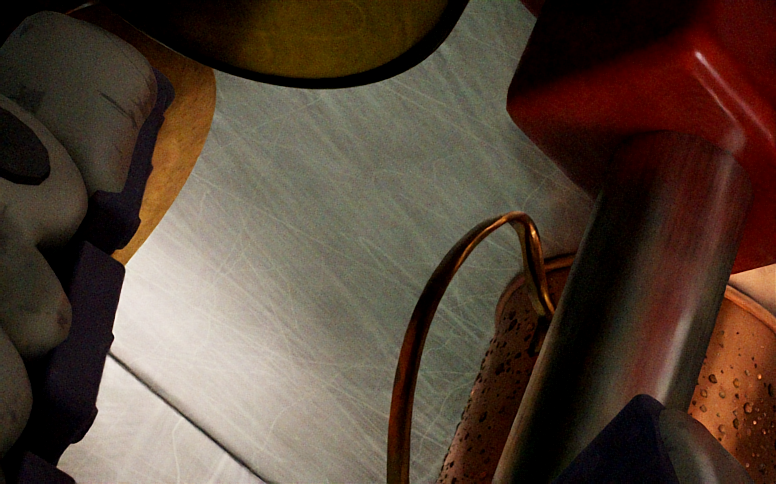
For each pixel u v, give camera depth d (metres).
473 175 0.483
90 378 0.117
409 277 0.526
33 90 0.141
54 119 0.138
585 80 0.369
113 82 0.146
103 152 0.138
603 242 0.357
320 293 0.547
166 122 0.454
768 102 0.361
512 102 0.382
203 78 0.450
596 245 0.357
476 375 0.552
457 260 0.454
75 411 0.115
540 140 0.384
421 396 0.570
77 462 0.594
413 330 0.443
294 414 0.603
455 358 0.549
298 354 0.575
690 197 0.360
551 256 0.498
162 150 0.464
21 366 0.112
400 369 0.440
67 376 0.116
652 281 0.348
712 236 0.359
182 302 0.575
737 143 0.365
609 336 0.342
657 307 0.346
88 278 0.126
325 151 0.496
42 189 0.128
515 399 0.472
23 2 0.420
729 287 0.481
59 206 0.128
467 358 0.547
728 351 0.475
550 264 0.496
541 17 0.393
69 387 0.115
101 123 0.141
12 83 0.142
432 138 0.478
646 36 0.359
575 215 0.482
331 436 0.606
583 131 0.377
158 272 0.567
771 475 0.477
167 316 0.584
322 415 0.598
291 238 0.531
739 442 0.467
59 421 0.115
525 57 0.387
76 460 0.594
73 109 0.141
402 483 0.430
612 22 0.371
